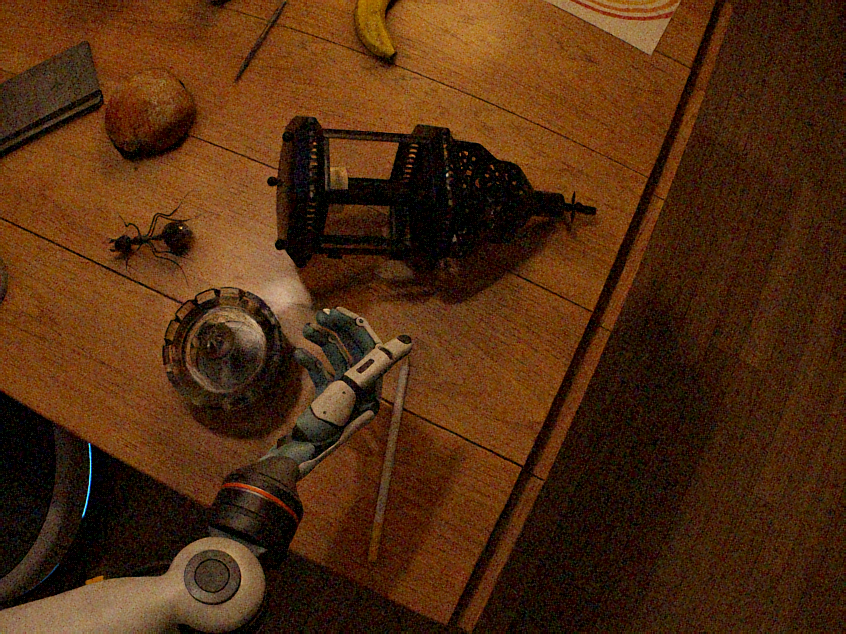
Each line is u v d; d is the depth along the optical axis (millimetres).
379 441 764
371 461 762
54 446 1260
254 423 767
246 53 813
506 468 761
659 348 1534
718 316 1541
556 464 1511
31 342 778
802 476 1504
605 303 808
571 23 815
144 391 771
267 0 821
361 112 802
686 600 1480
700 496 1502
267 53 812
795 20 1628
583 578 1487
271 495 531
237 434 766
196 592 481
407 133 799
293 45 813
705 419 1518
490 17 816
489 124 800
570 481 1507
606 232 786
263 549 522
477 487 759
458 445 763
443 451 763
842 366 1529
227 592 484
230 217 790
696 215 1565
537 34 813
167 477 762
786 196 1571
